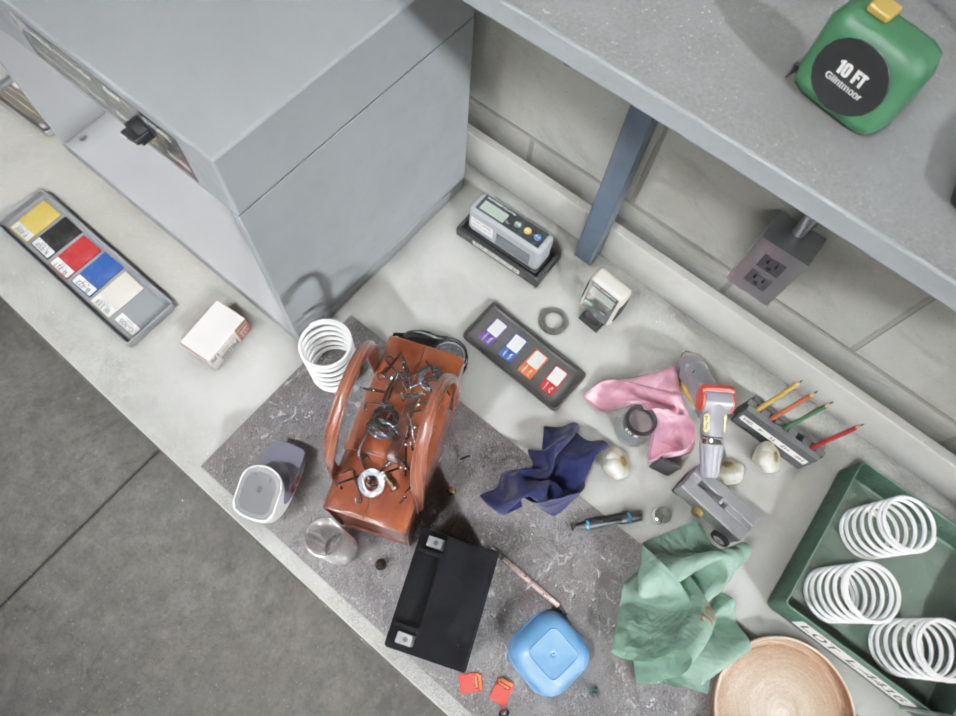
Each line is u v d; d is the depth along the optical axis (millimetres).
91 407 1909
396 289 1088
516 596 911
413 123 881
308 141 718
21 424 1881
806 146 421
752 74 444
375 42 703
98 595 1715
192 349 989
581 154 1026
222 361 1020
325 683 1659
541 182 1087
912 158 422
